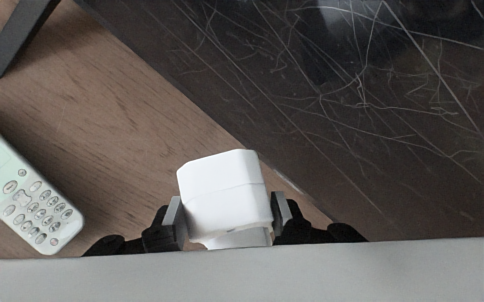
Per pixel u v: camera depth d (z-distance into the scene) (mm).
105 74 325
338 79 172
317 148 251
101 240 150
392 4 120
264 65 197
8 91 287
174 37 228
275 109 235
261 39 179
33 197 278
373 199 275
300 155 279
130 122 336
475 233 229
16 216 274
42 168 301
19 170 272
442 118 155
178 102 358
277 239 138
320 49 161
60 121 307
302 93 200
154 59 277
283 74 195
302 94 201
